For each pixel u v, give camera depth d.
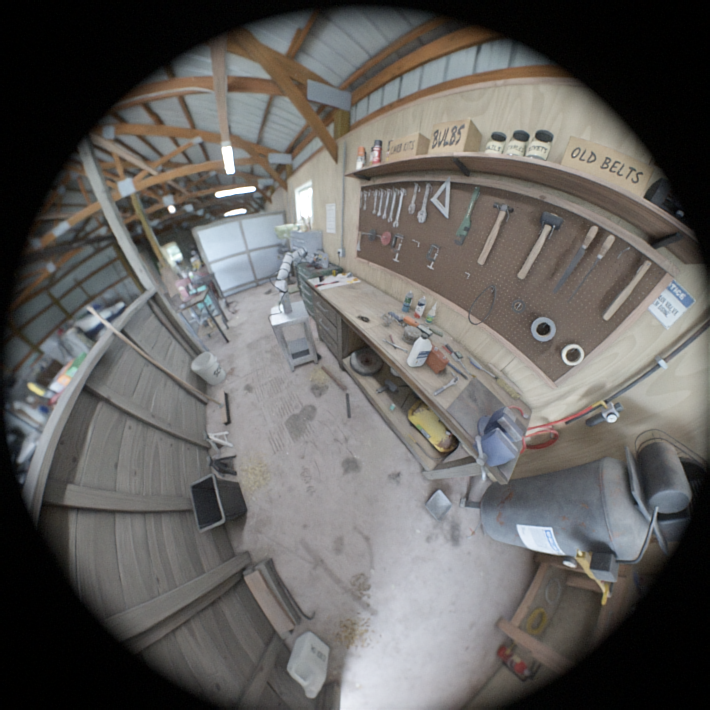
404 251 1.042
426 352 0.762
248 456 1.183
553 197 0.218
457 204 0.570
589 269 0.244
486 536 0.824
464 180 0.454
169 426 0.740
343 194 1.171
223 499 0.712
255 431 1.345
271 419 1.449
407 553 0.808
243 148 1.053
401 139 0.416
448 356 0.939
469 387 0.782
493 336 0.787
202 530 0.507
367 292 1.441
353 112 0.566
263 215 2.461
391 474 1.229
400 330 1.065
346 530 0.919
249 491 0.996
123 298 2.538
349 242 1.536
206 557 0.433
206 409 1.389
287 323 1.345
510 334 0.694
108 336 0.326
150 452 0.506
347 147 0.779
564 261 0.321
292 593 0.545
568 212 0.206
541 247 0.376
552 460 0.613
